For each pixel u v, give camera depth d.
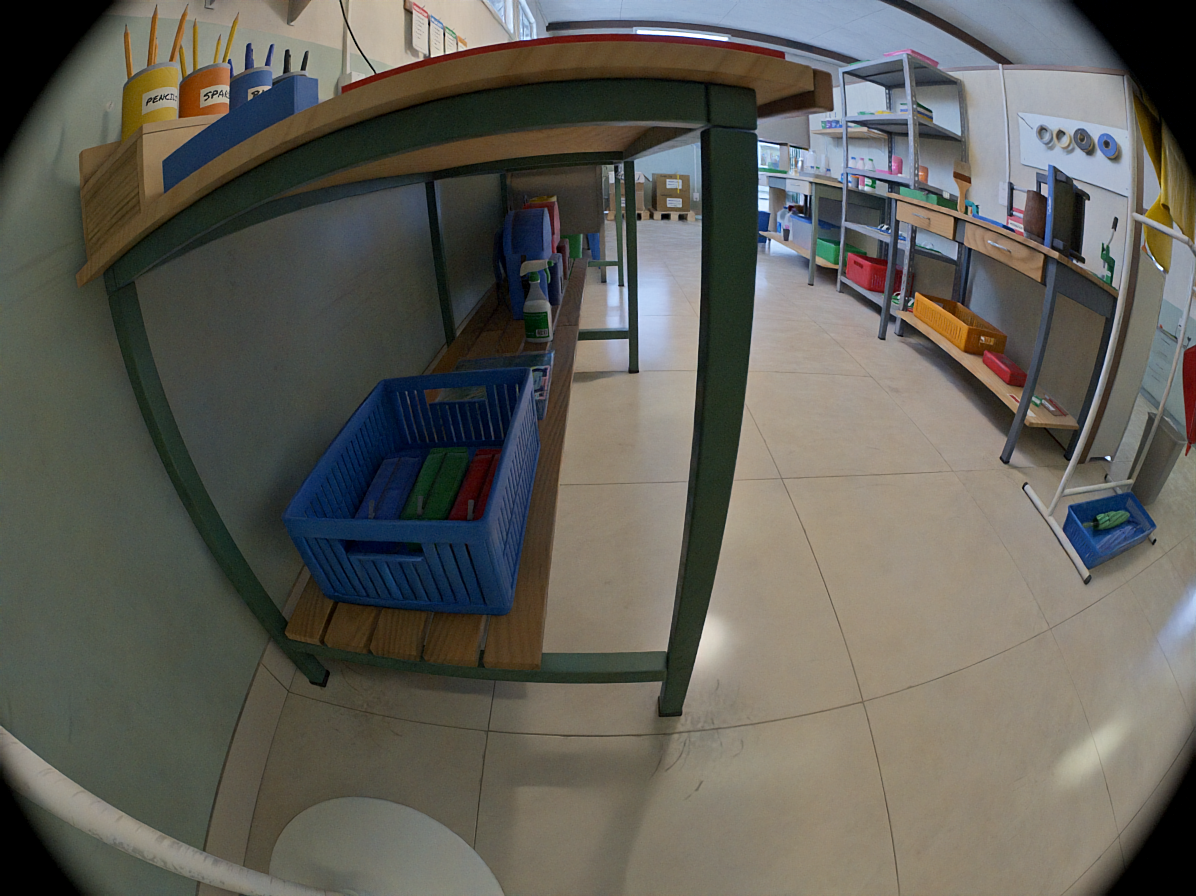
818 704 0.609
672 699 0.594
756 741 0.577
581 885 0.410
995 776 0.382
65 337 0.203
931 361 1.703
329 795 0.486
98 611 0.254
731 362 0.309
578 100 0.208
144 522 0.367
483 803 0.516
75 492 0.240
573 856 0.450
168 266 0.369
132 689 0.277
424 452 0.904
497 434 0.895
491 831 0.479
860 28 2.397
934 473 1.053
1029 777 0.340
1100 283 0.604
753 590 0.818
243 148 0.176
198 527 0.430
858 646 0.684
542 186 2.244
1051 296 0.712
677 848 0.451
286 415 0.731
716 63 0.167
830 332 1.915
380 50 0.753
